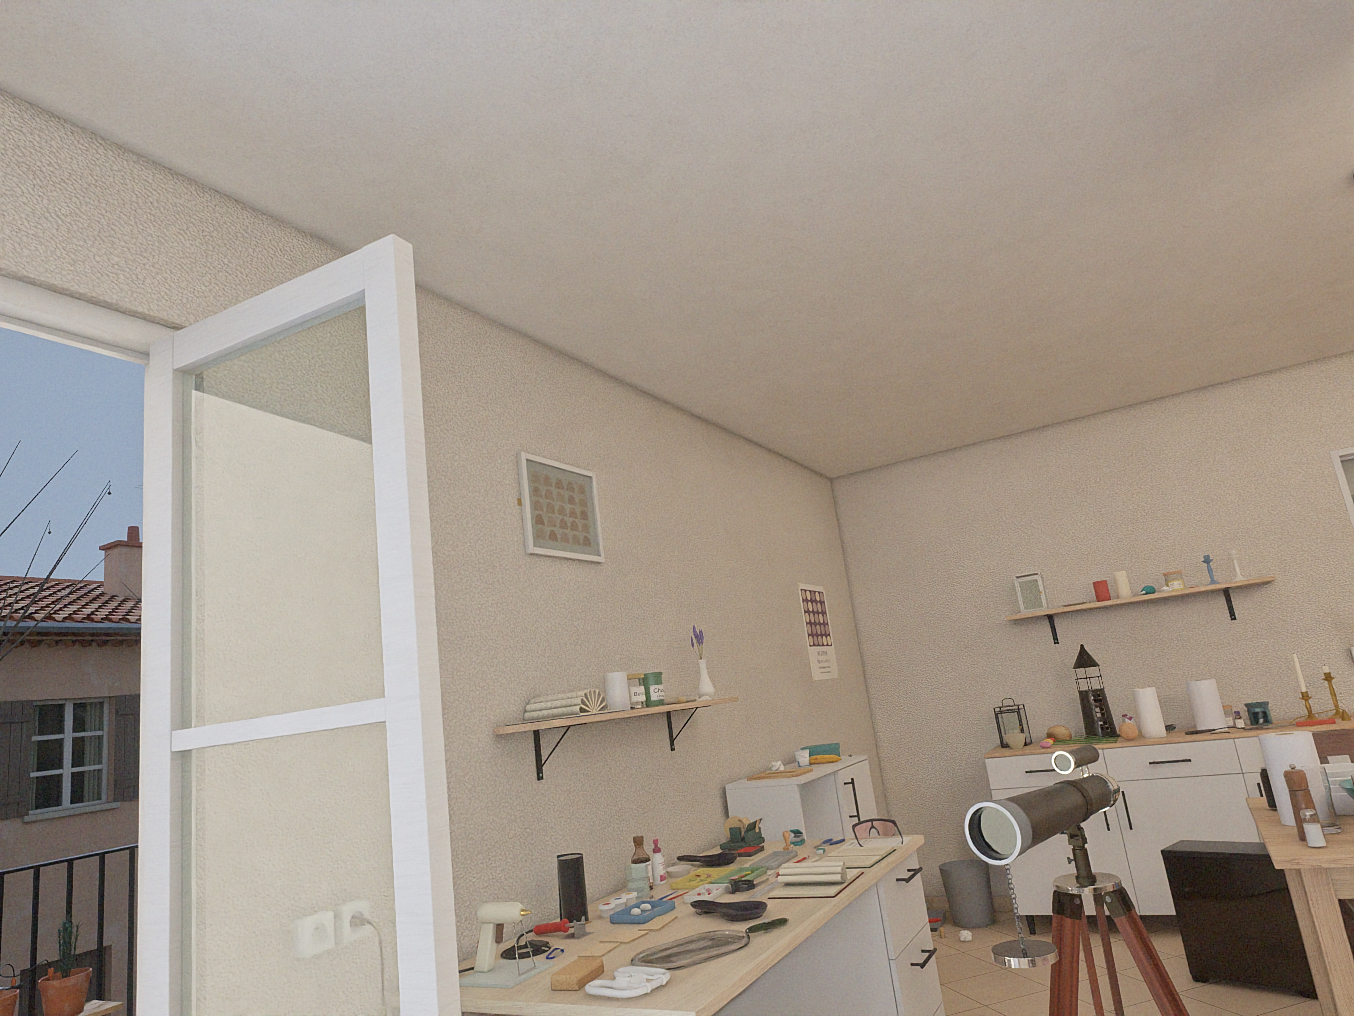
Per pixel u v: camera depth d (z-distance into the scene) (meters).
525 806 2.358
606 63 1.704
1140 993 3.273
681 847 2.988
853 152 2.094
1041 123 2.076
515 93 1.753
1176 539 4.425
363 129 1.800
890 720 5.006
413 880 1.249
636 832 2.778
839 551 5.225
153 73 1.586
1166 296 3.216
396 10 1.517
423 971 1.218
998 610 4.799
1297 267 3.108
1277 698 4.130
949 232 2.537
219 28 1.507
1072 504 4.687
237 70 1.604
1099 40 1.819
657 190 2.145
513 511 2.594
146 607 1.680
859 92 1.883
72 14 1.442
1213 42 1.871
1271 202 2.608
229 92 1.654
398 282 1.452
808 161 2.107
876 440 4.653
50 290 1.601
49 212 1.603
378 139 1.835
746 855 2.888
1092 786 1.849
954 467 5.023
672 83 1.782
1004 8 1.696
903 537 5.113
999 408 4.359
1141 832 3.925
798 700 4.170
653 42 1.666
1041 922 4.306
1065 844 4.067
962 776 4.774
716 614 3.613
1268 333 3.765
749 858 2.857
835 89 1.864
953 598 4.926
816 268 2.651
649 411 3.492
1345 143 2.337
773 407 3.894
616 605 2.968
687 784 3.114
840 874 2.267
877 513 5.210
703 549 3.641
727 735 3.461
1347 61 1.993
